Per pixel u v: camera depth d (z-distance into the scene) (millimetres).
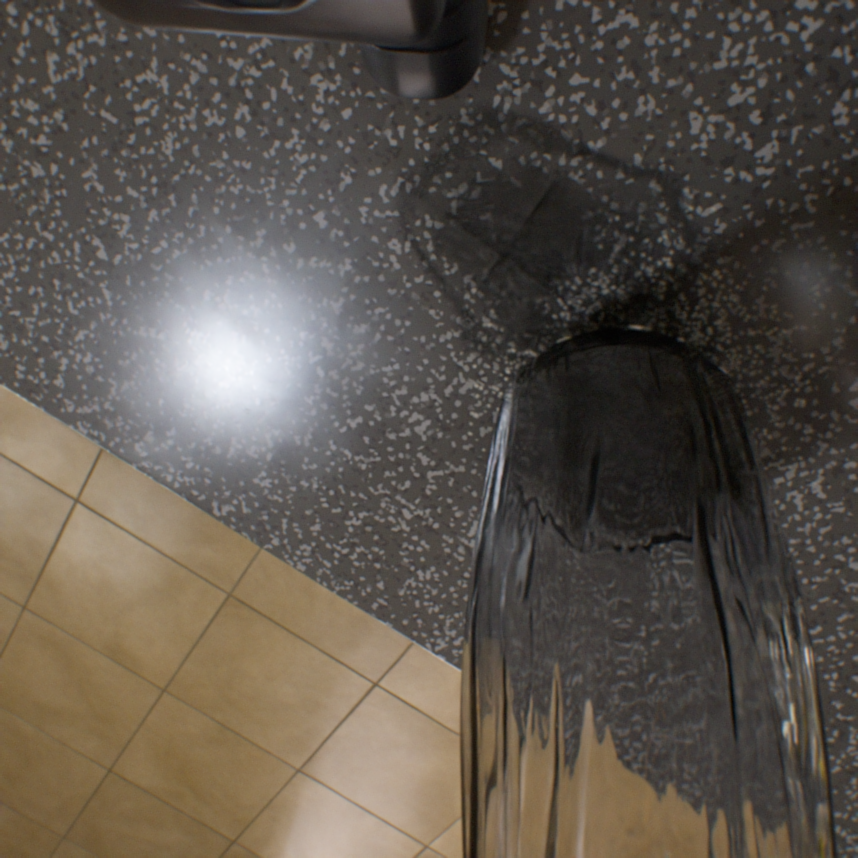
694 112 222
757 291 241
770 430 259
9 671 1783
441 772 1676
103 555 1575
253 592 1546
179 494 315
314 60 234
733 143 224
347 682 1608
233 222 261
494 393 271
